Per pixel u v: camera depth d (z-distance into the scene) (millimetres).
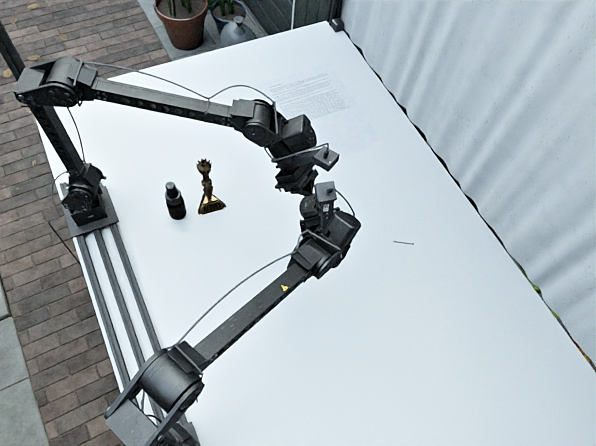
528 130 1300
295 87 1806
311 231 1062
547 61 1164
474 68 1391
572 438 1286
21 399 1975
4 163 2502
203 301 1383
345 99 1798
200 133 1668
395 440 1248
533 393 1334
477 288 1473
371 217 1563
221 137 1668
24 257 2272
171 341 1322
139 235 1466
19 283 2206
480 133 1466
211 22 3132
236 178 1592
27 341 2087
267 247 1481
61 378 2028
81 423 1951
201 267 1432
